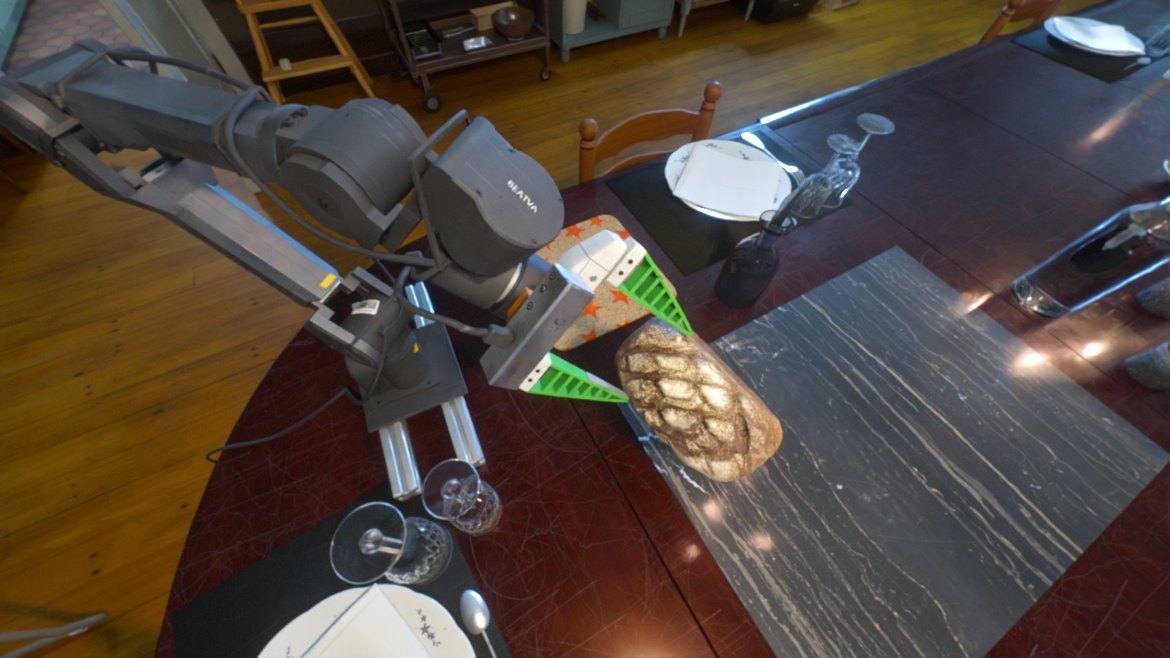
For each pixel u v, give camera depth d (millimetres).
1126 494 553
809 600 480
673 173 874
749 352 661
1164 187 922
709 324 692
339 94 2444
